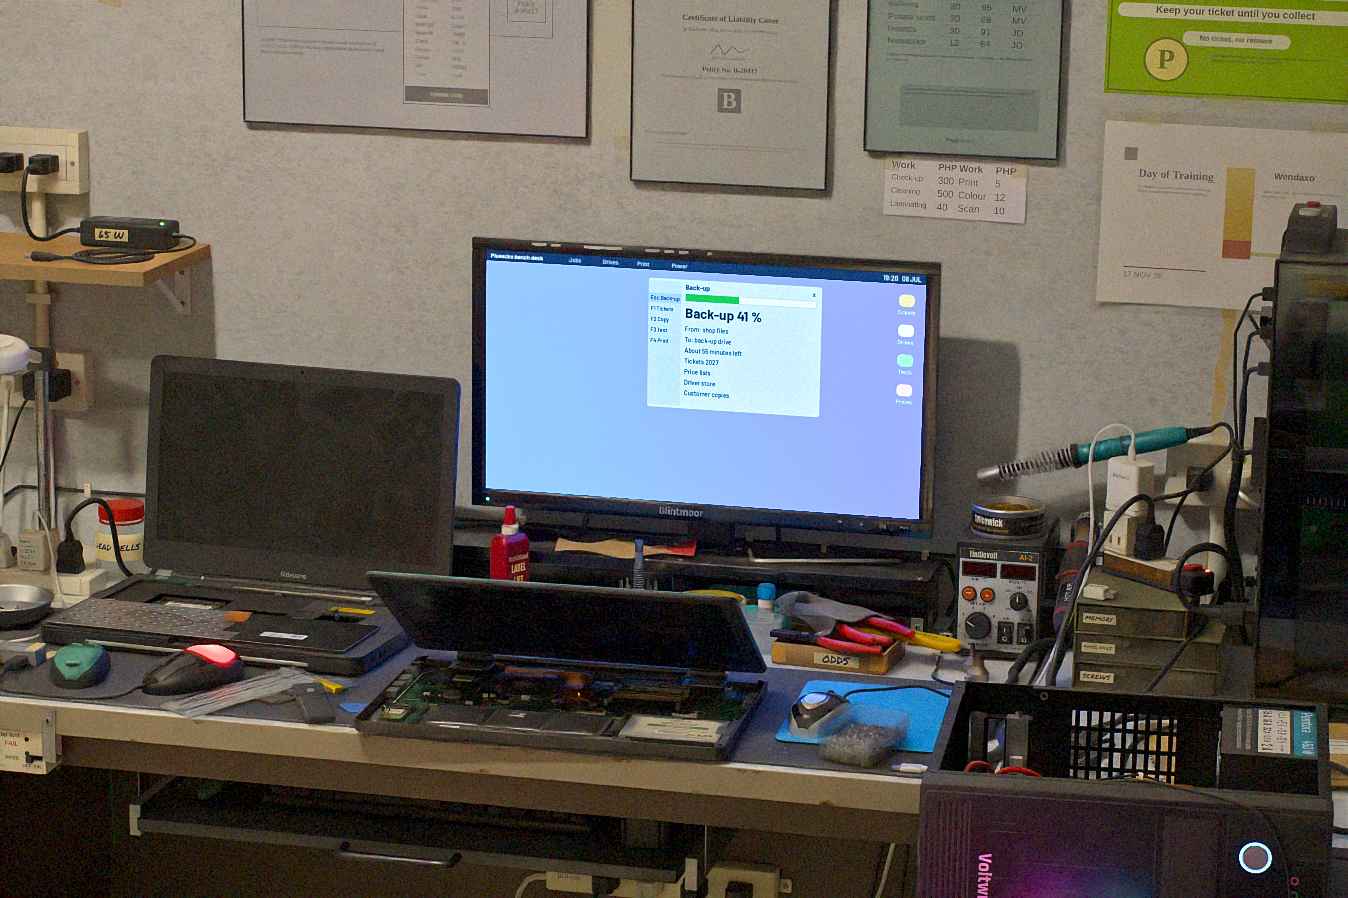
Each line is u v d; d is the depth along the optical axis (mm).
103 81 4003
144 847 4115
